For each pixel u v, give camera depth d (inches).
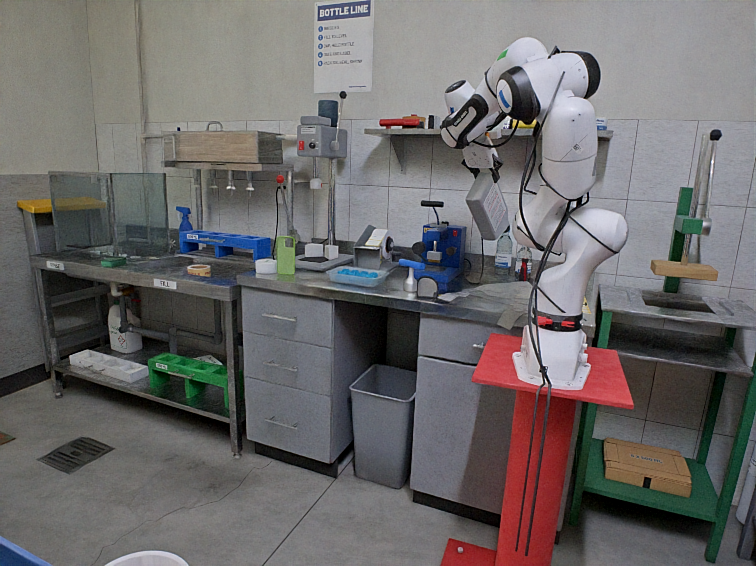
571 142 37.31
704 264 70.39
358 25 83.60
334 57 86.54
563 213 42.55
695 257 70.68
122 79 107.71
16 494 72.12
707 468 75.74
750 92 63.98
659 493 67.03
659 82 68.03
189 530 66.99
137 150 110.09
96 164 115.79
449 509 72.38
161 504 71.90
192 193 106.14
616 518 72.04
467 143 53.69
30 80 98.99
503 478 65.34
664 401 76.40
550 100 37.77
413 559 63.48
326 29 86.05
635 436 79.27
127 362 99.01
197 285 78.19
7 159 96.97
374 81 84.76
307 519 70.20
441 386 66.25
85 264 88.46
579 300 43.78
